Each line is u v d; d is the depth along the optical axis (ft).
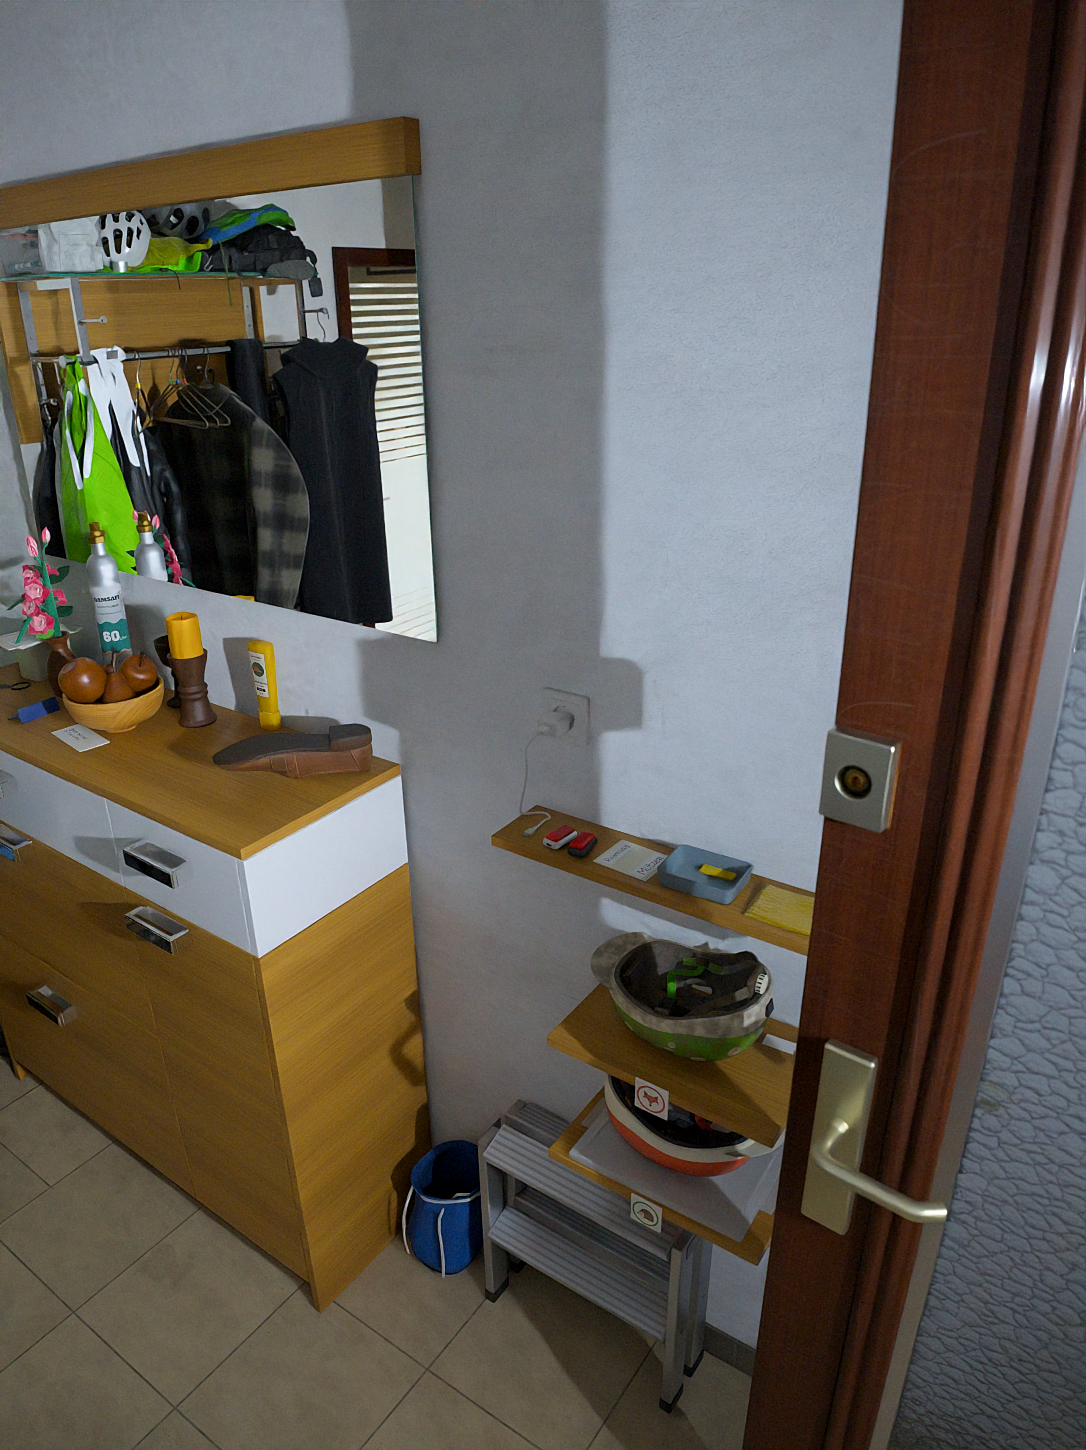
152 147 5.348
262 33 4.660
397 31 4.245
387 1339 6.132
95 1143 7.620
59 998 7.017
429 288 4.605
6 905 7.041
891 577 2.666
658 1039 4.457
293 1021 5.490
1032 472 2.364
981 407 2.384
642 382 4.152
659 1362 5.971
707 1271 5.613
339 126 4.451
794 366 3.761
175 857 5.303
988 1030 2.971
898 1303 3.506
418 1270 6.597
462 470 4.858
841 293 3.570
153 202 5.320
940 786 2.767
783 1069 4.535
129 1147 7.257
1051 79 2.061
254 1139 5.949
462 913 5.985
